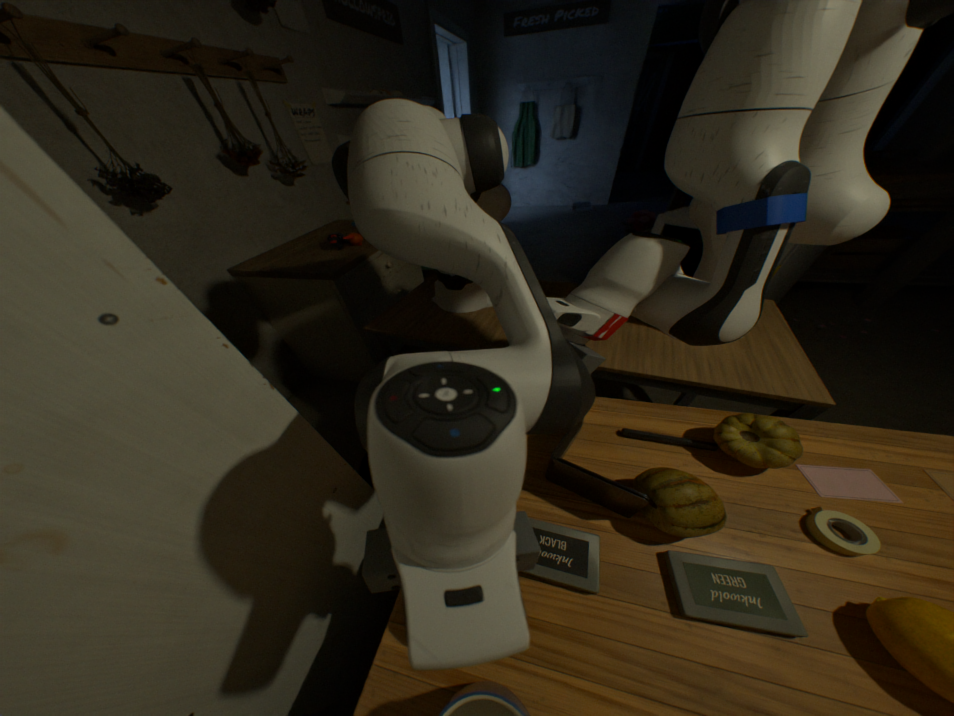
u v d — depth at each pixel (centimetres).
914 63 480.6
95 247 16.1
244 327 135.2
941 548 37.5
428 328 84.8
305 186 155.2
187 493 22.4
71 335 15.7
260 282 126.6
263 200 134.8
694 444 49.7
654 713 28.8
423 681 31.4
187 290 111.9
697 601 33.9
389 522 20.2
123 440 18.4
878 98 37.5
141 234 97.3
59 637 17.0
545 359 25.3
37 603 16.0
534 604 35.7
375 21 183.3
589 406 25.5
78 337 16.0
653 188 519.5
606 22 320.4
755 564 36.2
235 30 114.1
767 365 64.7
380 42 193.8
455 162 30.1
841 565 36.8
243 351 136.5
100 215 16.1
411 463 14.0
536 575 36.9
